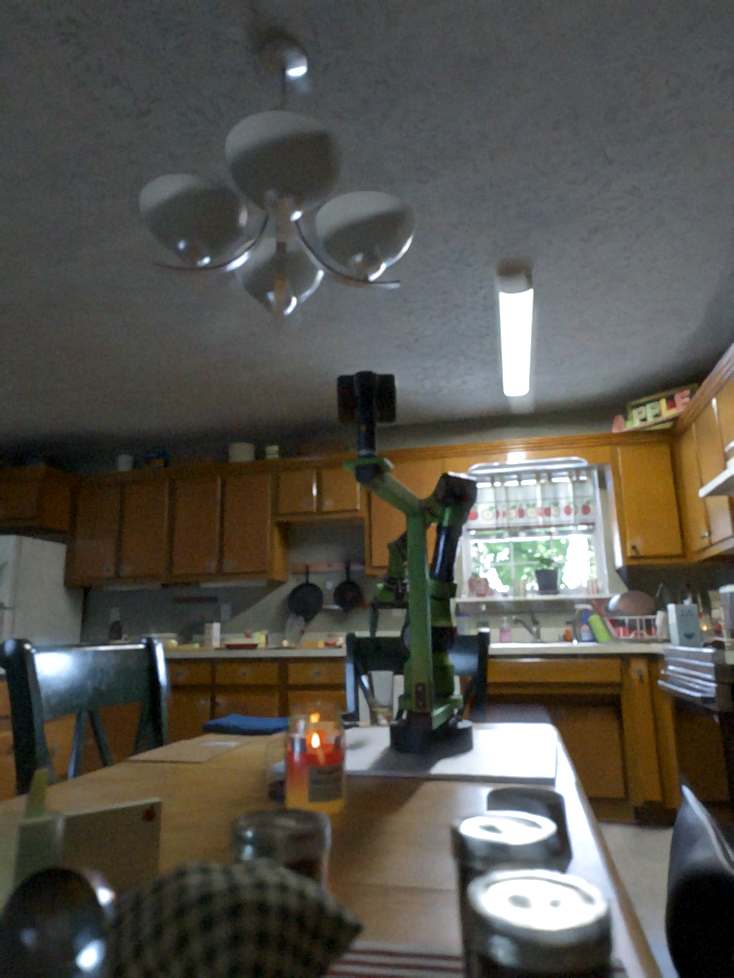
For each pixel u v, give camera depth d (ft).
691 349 11.559
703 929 3.012
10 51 5.468
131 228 7.856
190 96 5.957
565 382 12.985
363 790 3.260
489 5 5.145
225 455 16.254
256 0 5.070
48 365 11.724
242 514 14.652
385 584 5.298
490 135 6.492
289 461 14.601
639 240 8.291
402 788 3.287
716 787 7.484
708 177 7.156
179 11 5.147
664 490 12.793
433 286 9.298
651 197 7.470
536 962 0.960
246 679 12.778
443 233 8.070
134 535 15.136
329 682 12.412
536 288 9.405
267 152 4.233
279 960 0.998
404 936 1.679
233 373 12.234
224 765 3.962
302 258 5.599
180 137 6.443
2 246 8.166
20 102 5.988
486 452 13.748
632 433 13.091
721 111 6.245
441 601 4.318
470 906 1.054
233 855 1.476
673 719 9.381
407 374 12.436
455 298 9.643
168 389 12.961
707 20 5.307
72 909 1.494
